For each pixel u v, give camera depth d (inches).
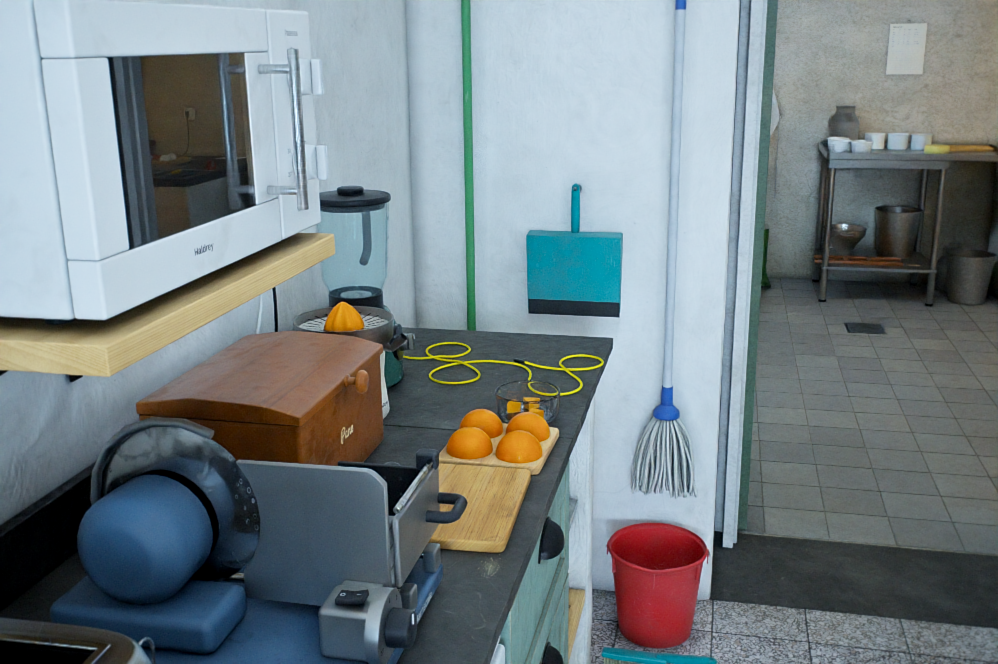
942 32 240.08
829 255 245.66
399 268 105.23
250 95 40.43
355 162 91.47
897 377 186.36
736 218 118.19
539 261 104.11
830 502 136.78
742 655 103.23
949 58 241.26
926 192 250.42
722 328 105.12
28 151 30.63
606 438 110.76
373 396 63.65
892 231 242.30
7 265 31.88
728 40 97.13
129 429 42.99
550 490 58.94
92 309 31.64
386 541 41.75
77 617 41.76
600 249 102.25
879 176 251.77
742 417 121.53
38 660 31.40
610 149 102.29
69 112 29.99
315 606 44.63
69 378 52.57
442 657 43.12
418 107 105.54
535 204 105.53
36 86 30.01
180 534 41.08
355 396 60.48
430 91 104.74
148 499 41.16
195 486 43.33
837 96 248.86
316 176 45.12
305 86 43.67
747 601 113.09
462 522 53.78
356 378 57.65
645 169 102.06
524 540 53.10
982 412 168.65
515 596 50.13
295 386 55.62
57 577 49.97
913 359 196.52
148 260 33.83
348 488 41.46
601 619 109.93
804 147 253.69
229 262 39.39
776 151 255.41
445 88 104.25
